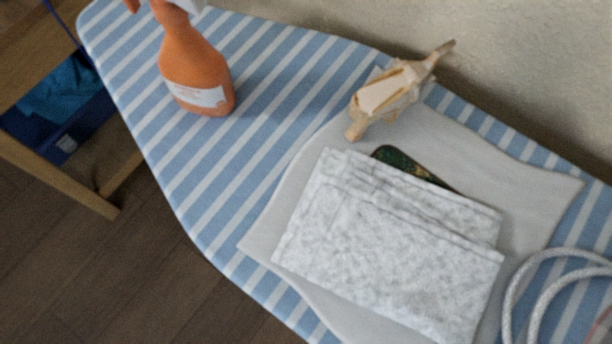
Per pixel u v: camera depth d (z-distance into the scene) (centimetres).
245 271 45.8
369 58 56.7
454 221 47.0
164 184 49.8
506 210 48.5
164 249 133.8
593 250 46.8
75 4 79.5
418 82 45.9
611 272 44.5
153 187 141.8
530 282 45.5
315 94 54.5
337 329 43.5
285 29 58.5
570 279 44.7
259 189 49.5
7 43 69.8
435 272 44.1
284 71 55.8
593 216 48.3
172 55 42.7
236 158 51.0
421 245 45.2
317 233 45.7
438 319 41.9
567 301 44.7
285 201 48.7
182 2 35.2
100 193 123.4
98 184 121.3
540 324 43.8
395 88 46.6
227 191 49.3
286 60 56.5
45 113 128.3
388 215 46.4
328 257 44.7
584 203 48.9
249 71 55.8
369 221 46.2
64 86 131.7
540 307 43.7
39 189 141.4
